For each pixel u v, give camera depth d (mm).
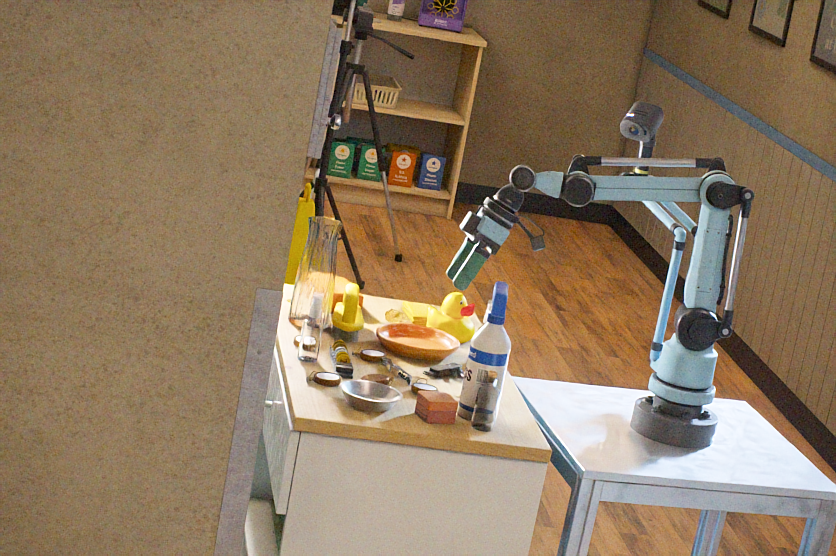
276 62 2890
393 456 3258
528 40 9529
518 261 8665
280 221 2954
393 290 7772
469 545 3318
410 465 3266
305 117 2917
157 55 2864
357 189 9199
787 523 5886
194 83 2882
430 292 7848
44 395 2976
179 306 2968
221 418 3023
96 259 2932
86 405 2989
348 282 3939
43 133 2871
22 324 2943
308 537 3276
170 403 3006
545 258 8822
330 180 9135
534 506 3315
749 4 8097
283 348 3571
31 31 2829
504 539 3323
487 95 9574
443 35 9000
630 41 9596
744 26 8126
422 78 9496
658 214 3767
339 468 3251
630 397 3775
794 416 6938
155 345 2979
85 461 3012
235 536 3075
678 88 8940
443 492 3286
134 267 2943
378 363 3589
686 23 8972
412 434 3241
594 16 9540
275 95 2903
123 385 2988
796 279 7113
